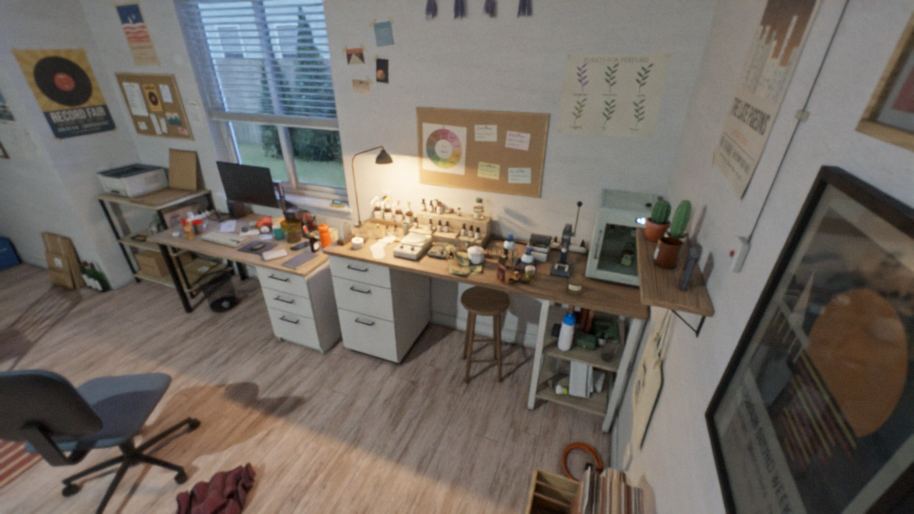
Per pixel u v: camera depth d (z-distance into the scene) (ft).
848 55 2.115
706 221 4.138
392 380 8.759
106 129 11.131
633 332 6.354
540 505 4.885
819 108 2.308
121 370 9.025
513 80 7.127
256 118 9.803
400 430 7.605
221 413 7.958
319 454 7.151
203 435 7.502
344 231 8.210
